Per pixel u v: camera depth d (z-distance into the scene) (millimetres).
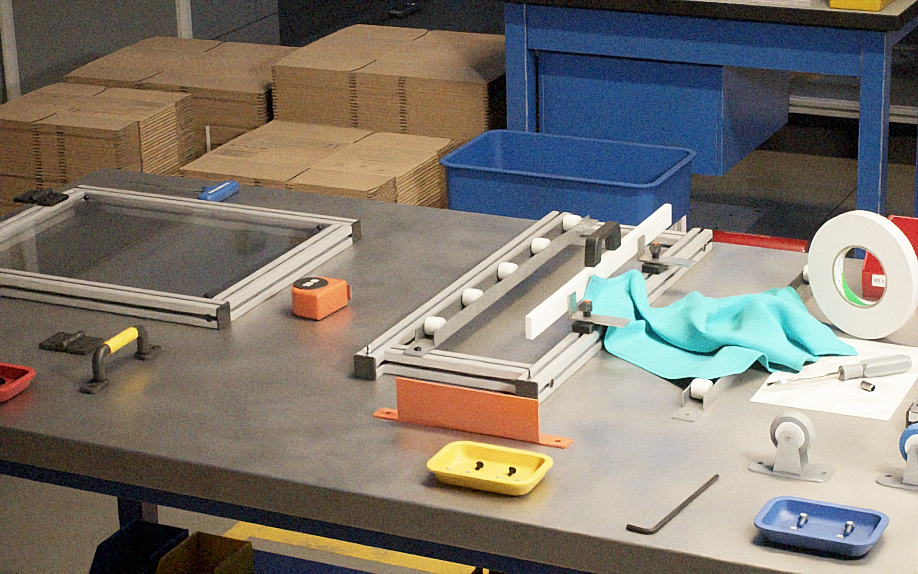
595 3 4614
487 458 2517
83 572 4162
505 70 5078
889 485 2437
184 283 3129
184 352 2880
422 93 5055
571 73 4791
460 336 2903
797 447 2455
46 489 4512
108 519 4372
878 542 2313
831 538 2275
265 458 2559
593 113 4798
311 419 2661
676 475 2482
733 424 2609
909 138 6665
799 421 2451
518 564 2457
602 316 2824
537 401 2553
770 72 4927
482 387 2733
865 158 4506
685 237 3156
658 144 4754
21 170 5053
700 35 4583
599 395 2703
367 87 5116
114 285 3040
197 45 5720
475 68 5102
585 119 4812
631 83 4736
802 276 3042
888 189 6203
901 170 6366
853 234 2819
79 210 3427
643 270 3019
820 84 6453
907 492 2423
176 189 3548
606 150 4662
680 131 4722
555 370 2713
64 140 4979
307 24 7838
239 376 2796
